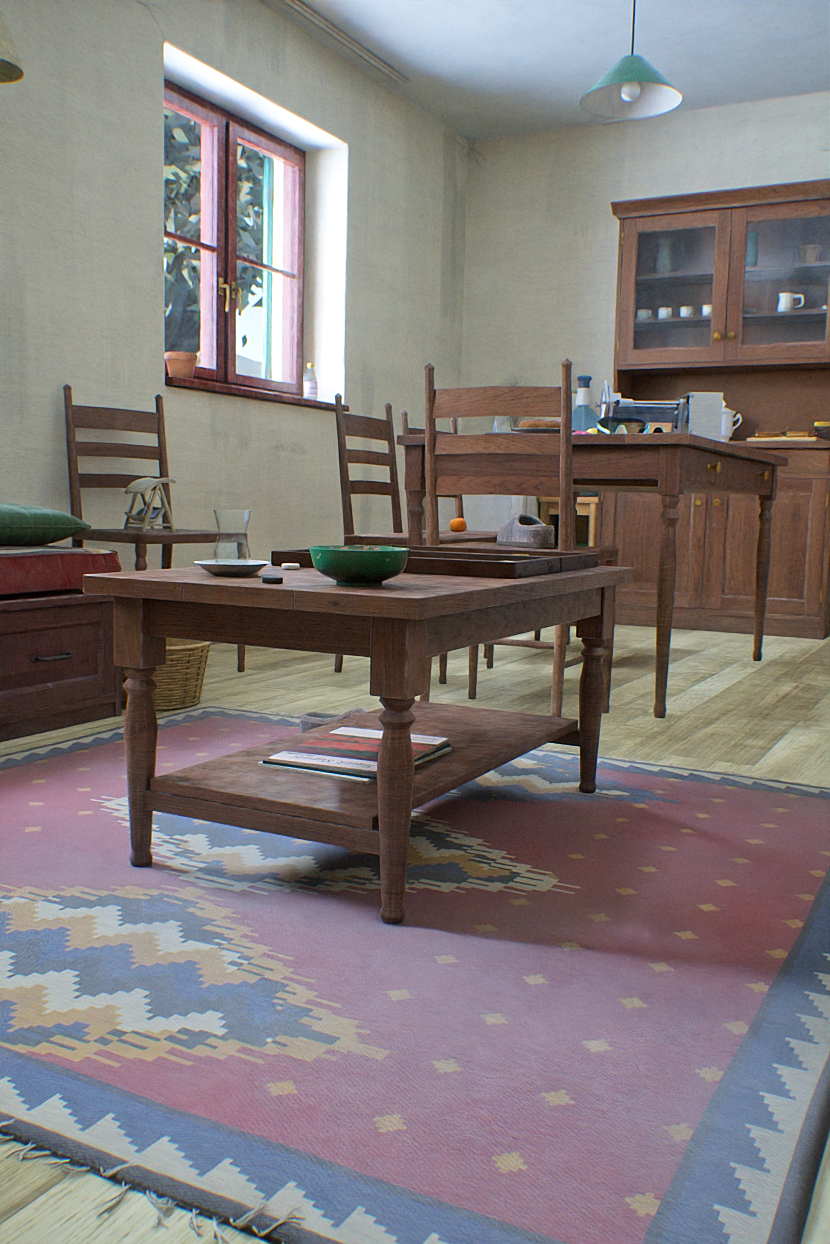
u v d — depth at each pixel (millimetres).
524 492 2690
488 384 5956
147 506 3489
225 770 1710
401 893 1473
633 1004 1253
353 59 4825
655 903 1576
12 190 3293
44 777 2193
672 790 2202
